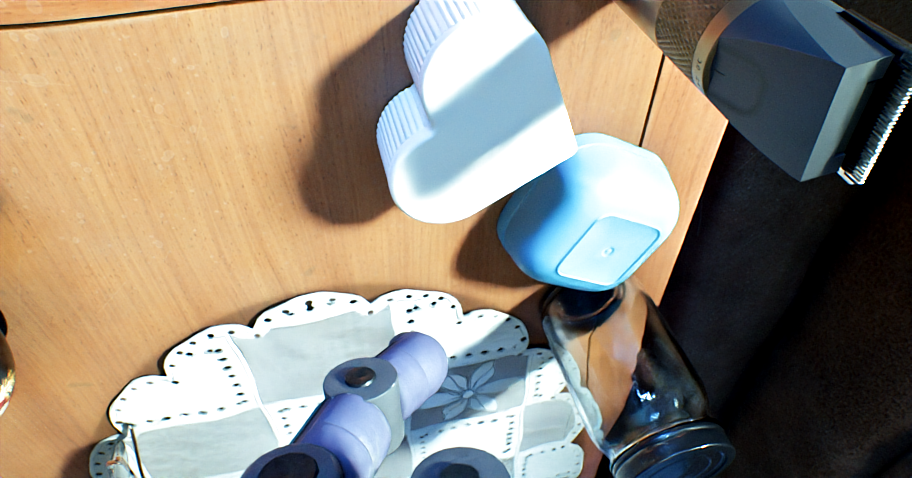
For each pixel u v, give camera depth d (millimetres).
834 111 179
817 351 756
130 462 487
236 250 359
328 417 90
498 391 544
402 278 411
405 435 568
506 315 463
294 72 289
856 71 169
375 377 99
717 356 882
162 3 253
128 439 464
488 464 71
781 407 826
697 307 791
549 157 305
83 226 322
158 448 487
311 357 450
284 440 517
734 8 199
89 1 246
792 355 806
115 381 417
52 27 251
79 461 475
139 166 305
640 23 248
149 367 415
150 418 452
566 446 660
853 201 689
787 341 824
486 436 604
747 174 625
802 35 180
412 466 613
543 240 359
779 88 189
